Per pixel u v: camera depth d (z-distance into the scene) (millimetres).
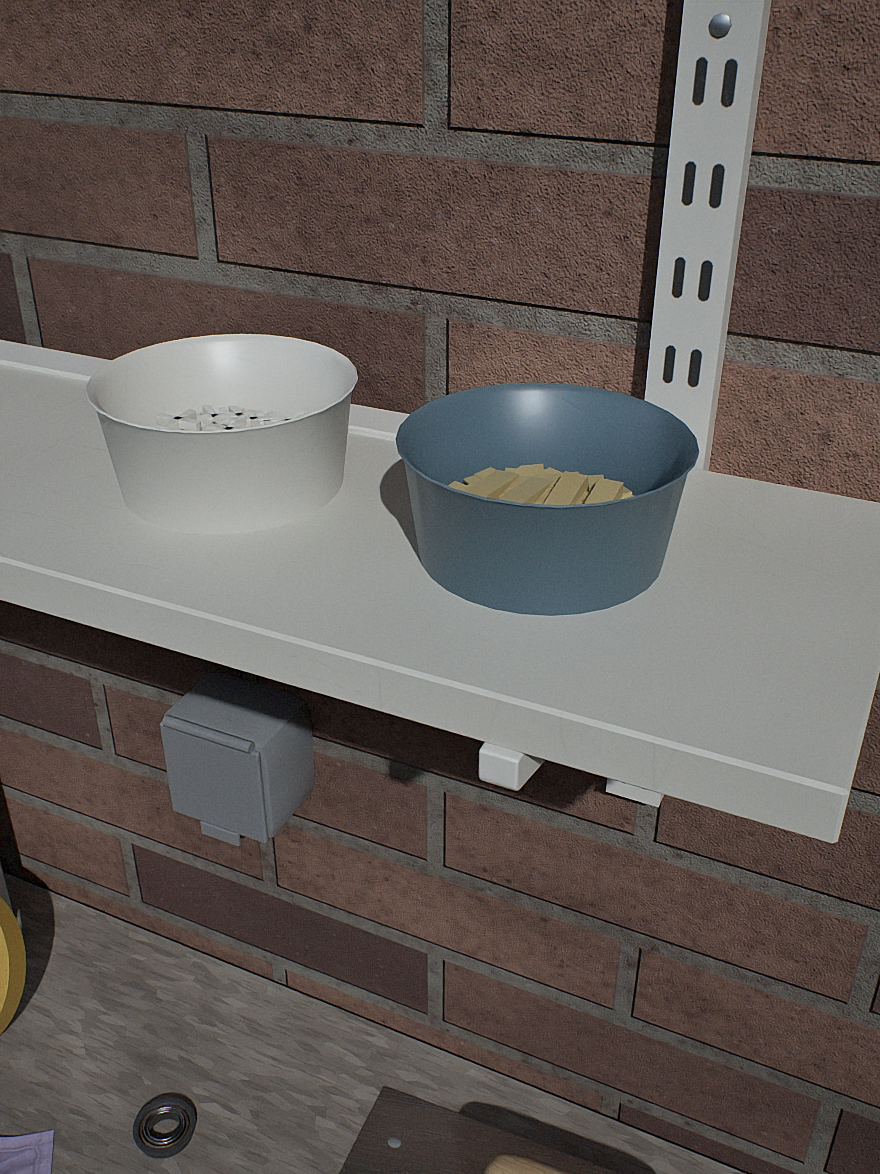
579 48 400
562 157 420
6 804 787
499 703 315
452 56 420
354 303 486
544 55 406
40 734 731
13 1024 711
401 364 490
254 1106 663
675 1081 626
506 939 631
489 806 589
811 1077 581
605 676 321
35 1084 675
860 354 407
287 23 441
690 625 344
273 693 612
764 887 537
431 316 473
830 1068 572
